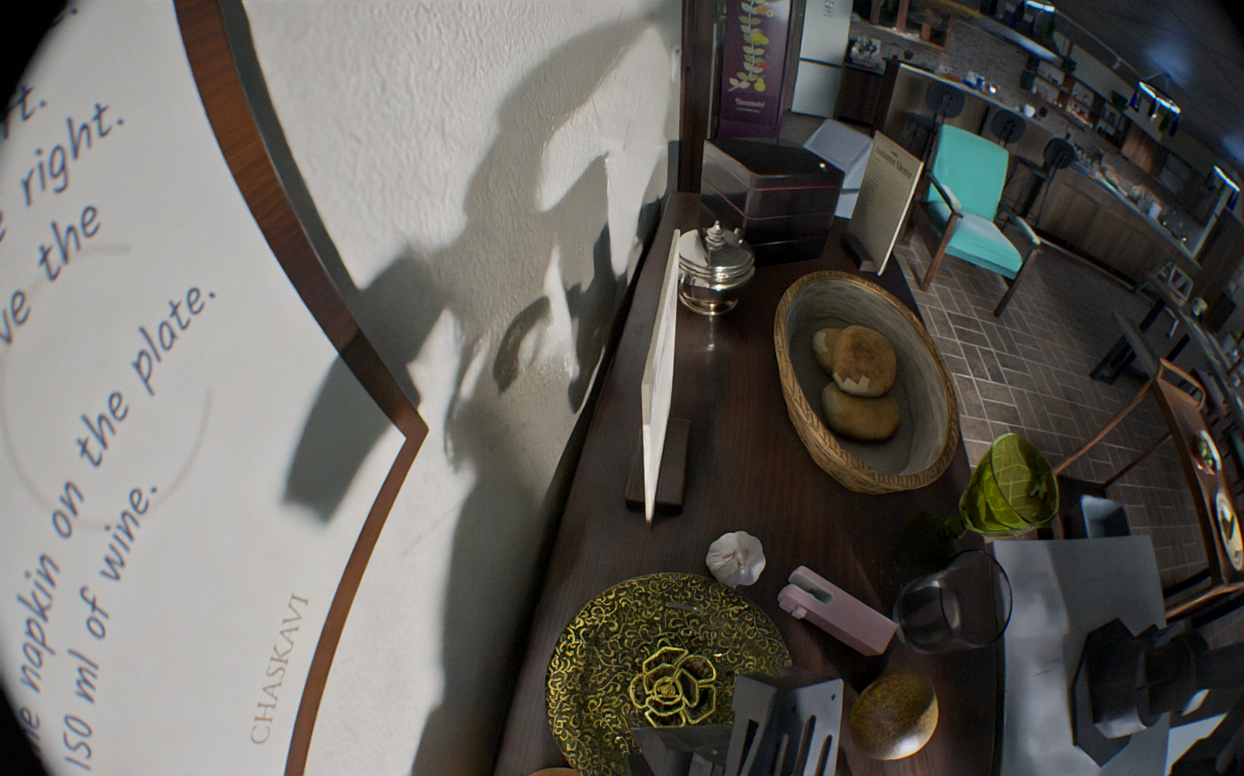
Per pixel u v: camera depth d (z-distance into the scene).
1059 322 1.962
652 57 0.500
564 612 0.328
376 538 0.136
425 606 0.192
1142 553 0.304
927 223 1.985
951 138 1.775
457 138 0.161
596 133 0.349
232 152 0.053
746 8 2.314
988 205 1.891
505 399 0.273
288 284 0.084
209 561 0.061
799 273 0.624
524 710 0.273
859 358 0.411
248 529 0.076
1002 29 2.340
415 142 0.134
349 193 0.110
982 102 2.187
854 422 0.398
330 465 0.111
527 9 0.172
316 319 0.098
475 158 0.180
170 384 0.051
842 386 0.412
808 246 0.620
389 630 0.159
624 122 0.434
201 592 0.057
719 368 0.497
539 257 0.288
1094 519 0.990
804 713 0.107
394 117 0.118
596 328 0.481
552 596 0.336
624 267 0.577
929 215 2.031
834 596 0.300
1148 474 1.182
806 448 0.426
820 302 0.533
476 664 0.255
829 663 0.291
